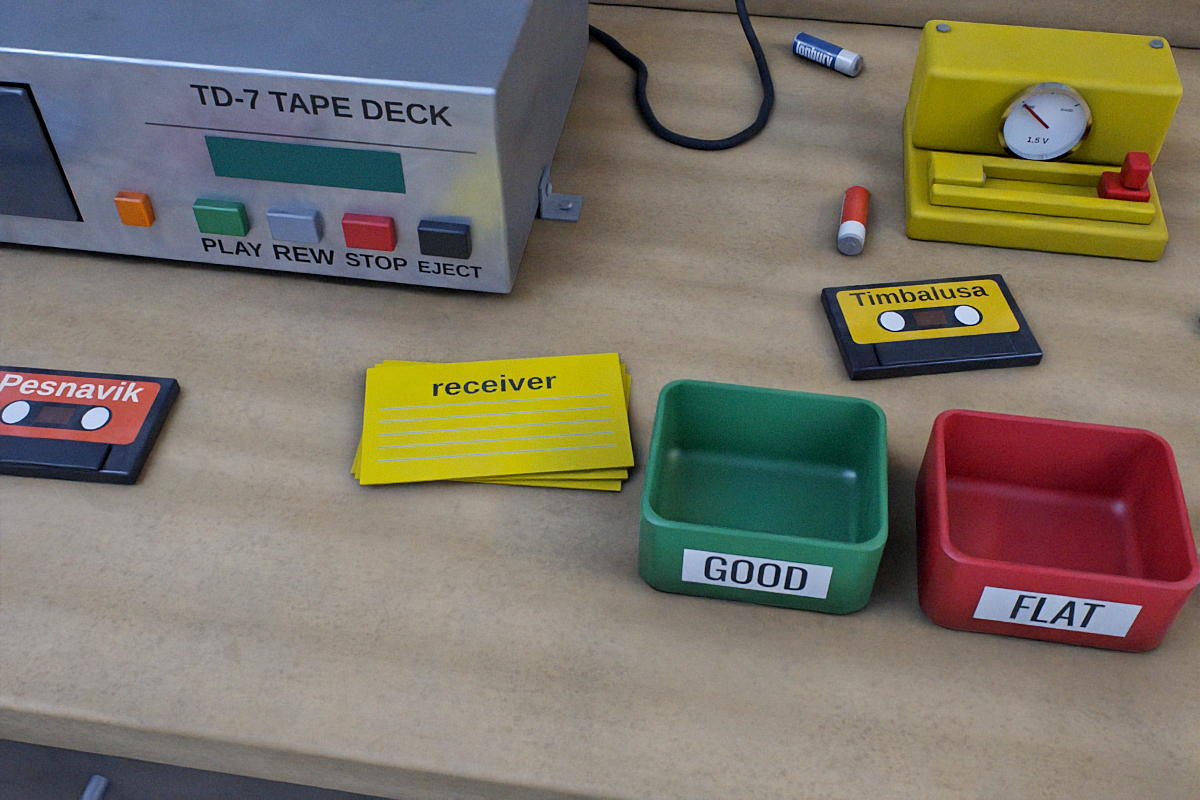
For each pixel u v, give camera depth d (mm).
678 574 499
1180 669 488
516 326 631
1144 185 653
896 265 664
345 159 585
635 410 589
